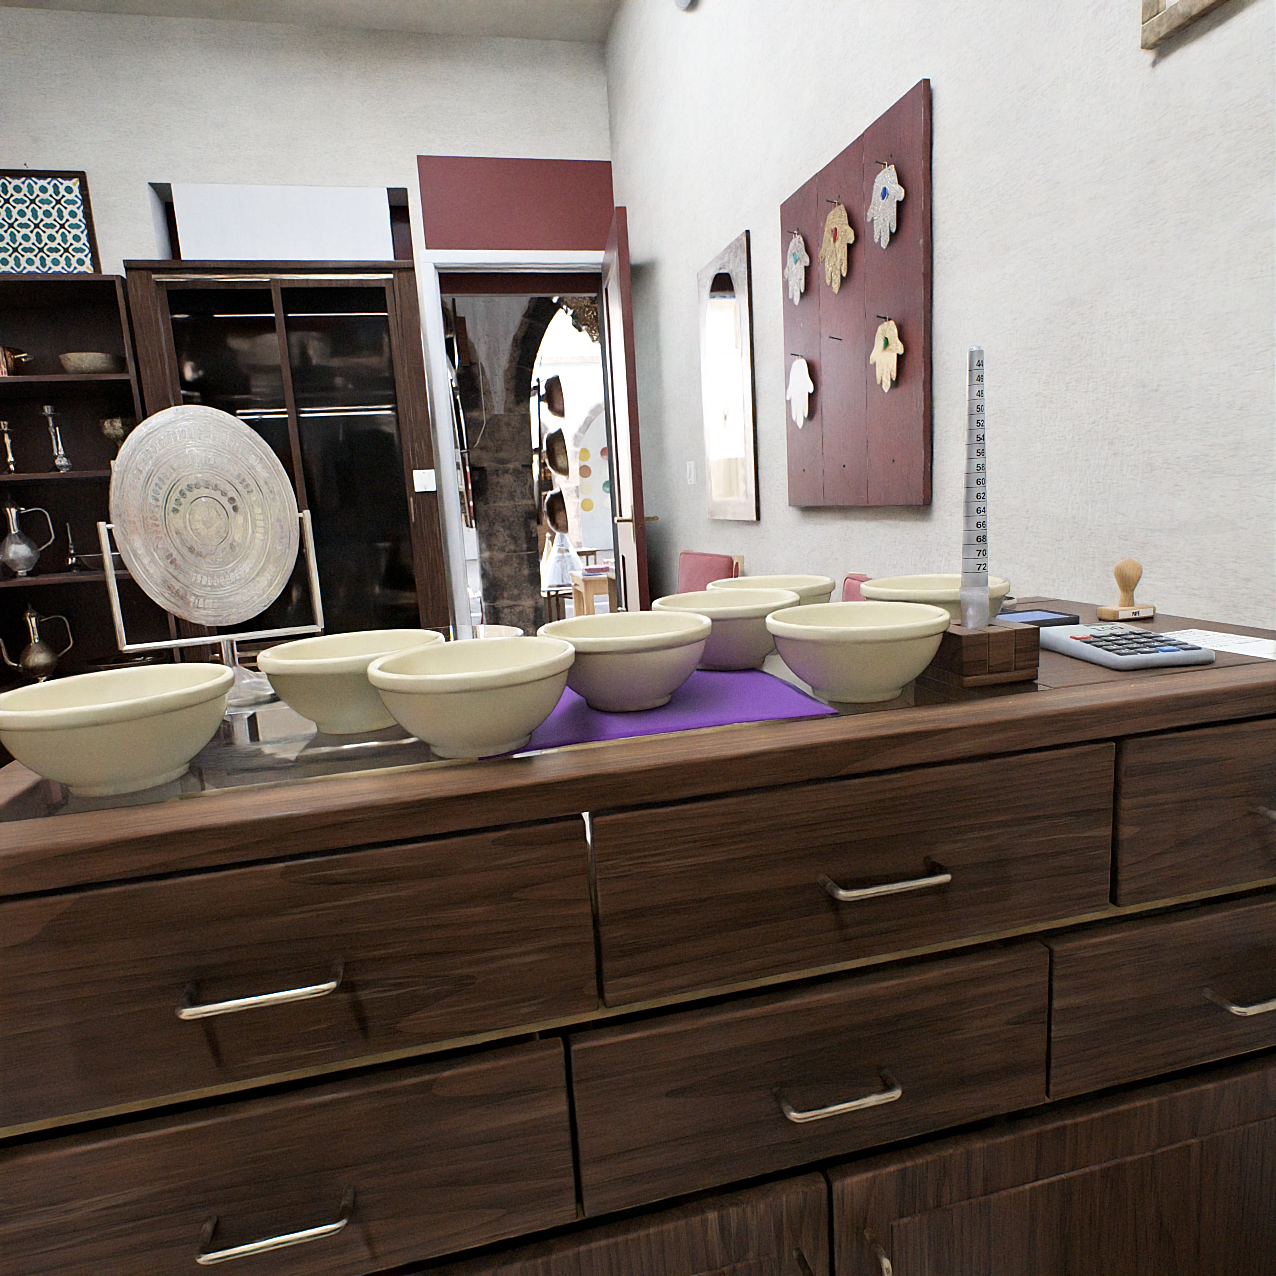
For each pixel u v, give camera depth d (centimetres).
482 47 350.8
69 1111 53.6
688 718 70.2
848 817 63.6
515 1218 62.2
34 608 342.9
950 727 64.5
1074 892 69.7
